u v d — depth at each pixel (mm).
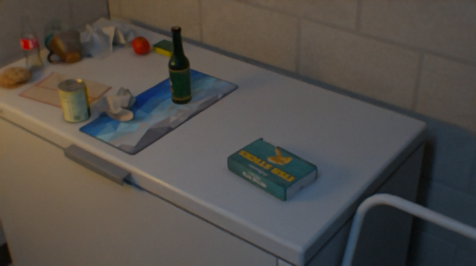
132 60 2164
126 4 2521
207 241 1609
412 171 1845
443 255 2114
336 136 1768
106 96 1852
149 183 1644
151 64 2137
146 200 1696
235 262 1576
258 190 1577
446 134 1908
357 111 1874
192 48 2232
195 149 1726
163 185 1612
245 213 1507
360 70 1992
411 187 1888
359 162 1666
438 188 2009
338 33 1982
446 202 2014
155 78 2057
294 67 2146
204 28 2319
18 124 1931
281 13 2082
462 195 1967
